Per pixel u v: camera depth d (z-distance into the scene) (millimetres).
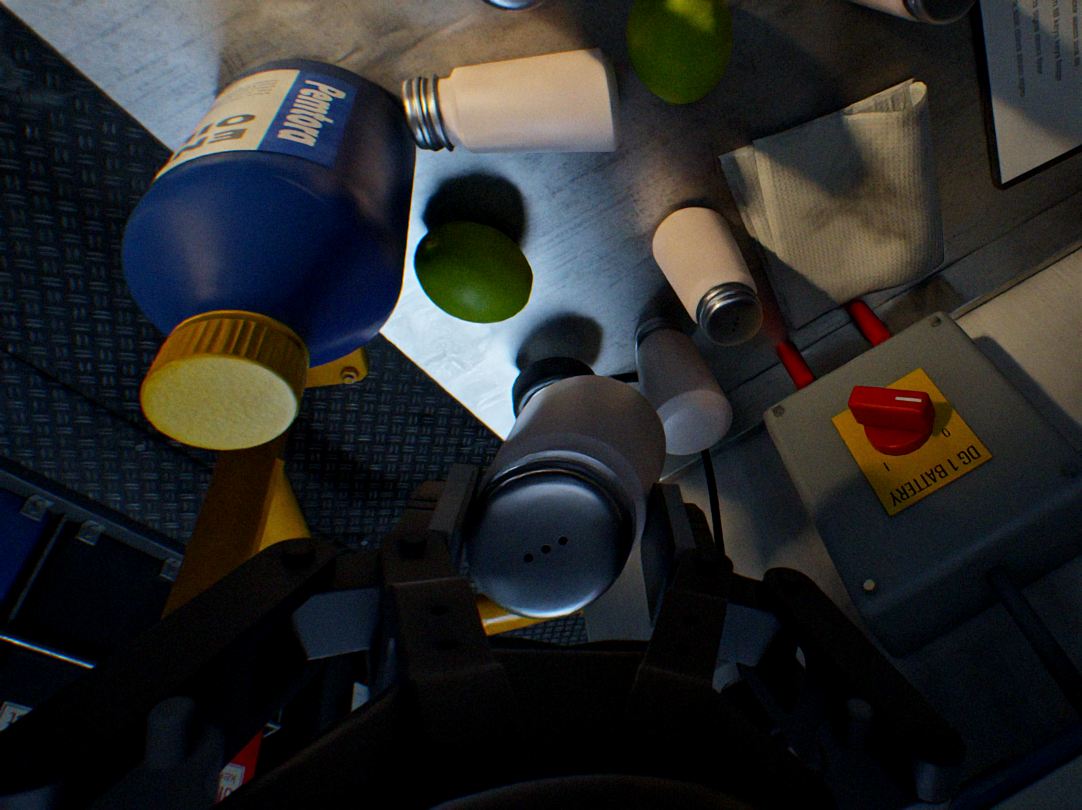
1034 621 360
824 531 414
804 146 491
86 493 1389
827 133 491
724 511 541
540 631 2128
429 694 98
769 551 504
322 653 133
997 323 567
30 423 1277
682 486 573
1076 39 521
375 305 289
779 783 107
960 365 457
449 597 122
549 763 101
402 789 92
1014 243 602
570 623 2156
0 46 977
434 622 115
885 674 137
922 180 520
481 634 115
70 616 1281
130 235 253
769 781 107
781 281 554
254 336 228
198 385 217
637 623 504
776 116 479
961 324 580
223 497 976
